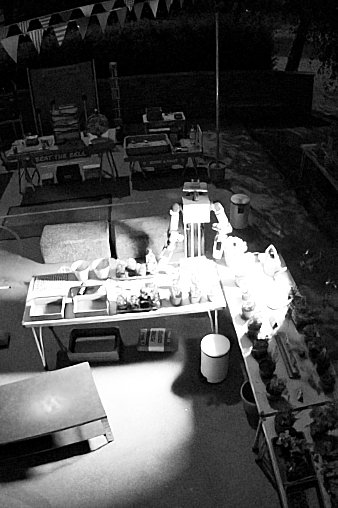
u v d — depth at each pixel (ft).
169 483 10.106
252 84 30.082
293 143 26.208
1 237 19.662
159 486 10.037
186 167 24.644
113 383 12.915
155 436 11.348
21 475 10.152
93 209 21.290
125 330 14.732
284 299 12.383
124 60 29.322
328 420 7.999
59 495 9.724
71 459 10.709
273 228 19.365
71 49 28.236
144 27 28.753
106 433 10.882
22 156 21.689
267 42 29.418
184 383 12.842
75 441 10.666
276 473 8.012
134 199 21.904
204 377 12.754
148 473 10.376
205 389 12.621
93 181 23.737
